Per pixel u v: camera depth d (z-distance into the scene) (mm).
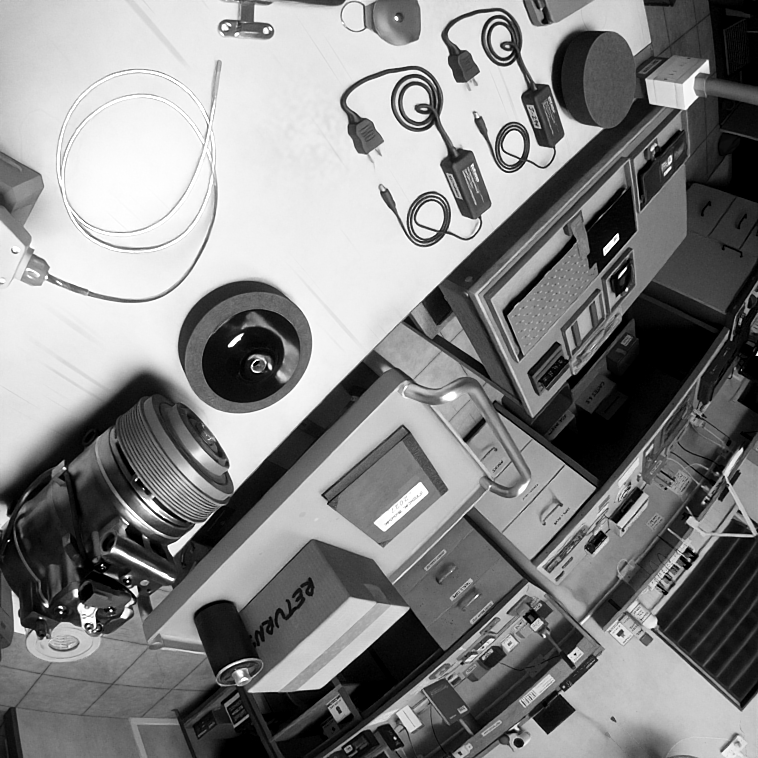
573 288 707
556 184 663
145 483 346
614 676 1828
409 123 465
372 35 384
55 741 1465
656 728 1591
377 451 670
